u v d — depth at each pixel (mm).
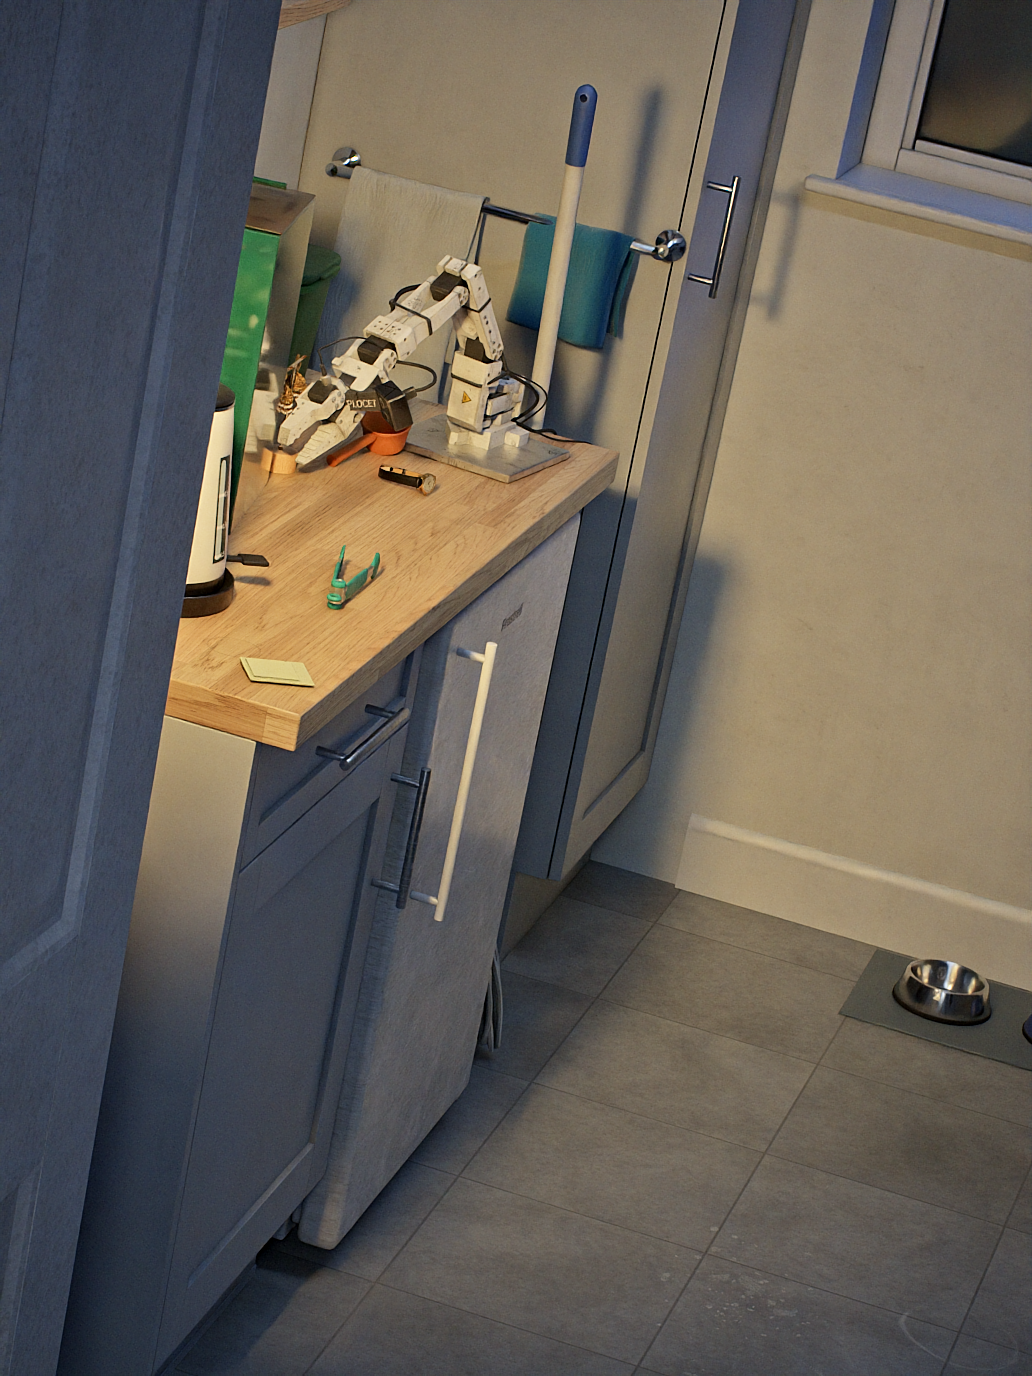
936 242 5688
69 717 2786
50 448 2608
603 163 5275
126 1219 4017
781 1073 5489
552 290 4851
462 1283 4733
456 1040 5001
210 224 2778
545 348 4885
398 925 4524
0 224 2417
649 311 5314
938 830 5934
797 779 5976
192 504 2905
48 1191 3021
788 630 5915
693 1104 5337
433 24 5290
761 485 5865
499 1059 5354
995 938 5939
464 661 4489
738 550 5903
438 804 4555
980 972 5961
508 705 4771
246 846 3893
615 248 5223
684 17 5189
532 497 4647
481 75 5290
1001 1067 5656
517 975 5634
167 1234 4008
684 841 6057
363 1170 4688
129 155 2601
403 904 4423
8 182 2411
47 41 2409
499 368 4716
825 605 5888
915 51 5792
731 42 5184
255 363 4224
